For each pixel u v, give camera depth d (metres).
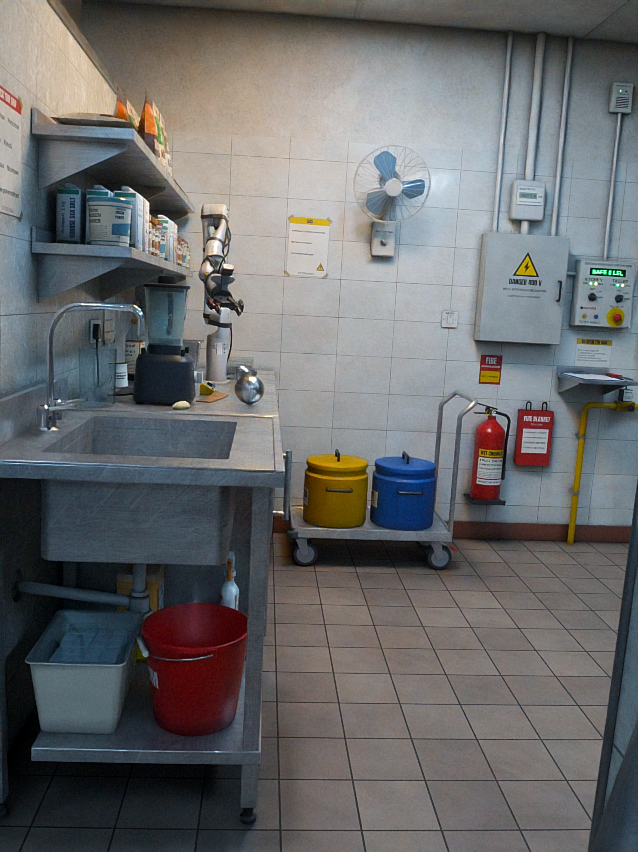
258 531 1.707
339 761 2.104
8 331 1.933
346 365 4.050
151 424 2.315
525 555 3.996
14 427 1.892
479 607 3.261
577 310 4.000
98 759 1.770
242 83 3.784
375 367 4.061
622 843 0.289
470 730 2.294
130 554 1.796
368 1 3.530
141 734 1.838
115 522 1.781
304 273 3.955
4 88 1.816
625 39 3.812
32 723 2.204
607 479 4.244
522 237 3.879
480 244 3.987
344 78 3.809
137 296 3.805
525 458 4.143
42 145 2.104
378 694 2.483
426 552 3.964
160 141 2.717
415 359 4.067
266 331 3.995
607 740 0.482
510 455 4.187
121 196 2.221
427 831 1.834
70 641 1.944
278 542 4.003
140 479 1.651
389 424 4.117
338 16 3.738
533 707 2.446
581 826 1.875
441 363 4.079
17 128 1.918
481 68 3.841
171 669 1.795
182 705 1.816
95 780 1.961
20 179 1.962
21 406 1.941
